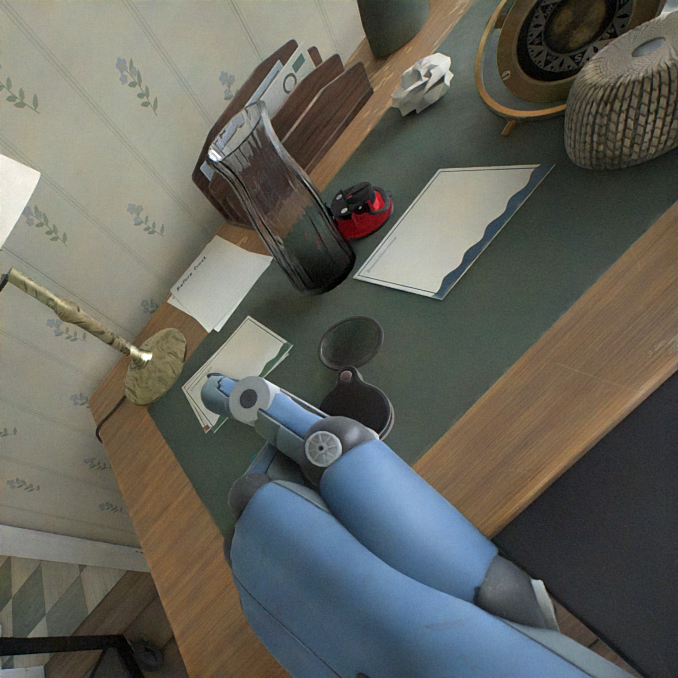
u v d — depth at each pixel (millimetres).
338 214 416
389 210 411
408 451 297
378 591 123
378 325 355
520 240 307
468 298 316
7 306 631
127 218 641
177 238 698
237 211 575
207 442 460
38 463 829
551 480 240
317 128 525
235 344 500
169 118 590
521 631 107
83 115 541
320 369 390
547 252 290
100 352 752
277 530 153
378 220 410
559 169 310
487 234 327
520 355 273
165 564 424
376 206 411
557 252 285
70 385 762
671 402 402
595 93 249
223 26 558
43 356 705
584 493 418
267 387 198
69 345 716
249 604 182
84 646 1049
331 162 533
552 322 268
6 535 875
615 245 262
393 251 389
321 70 520
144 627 1320
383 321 363
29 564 2062
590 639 641
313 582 138
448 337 314
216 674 328
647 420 408
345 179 494
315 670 153
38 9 466
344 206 415
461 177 370
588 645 640
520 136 347
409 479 144
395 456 155
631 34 247
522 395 263
